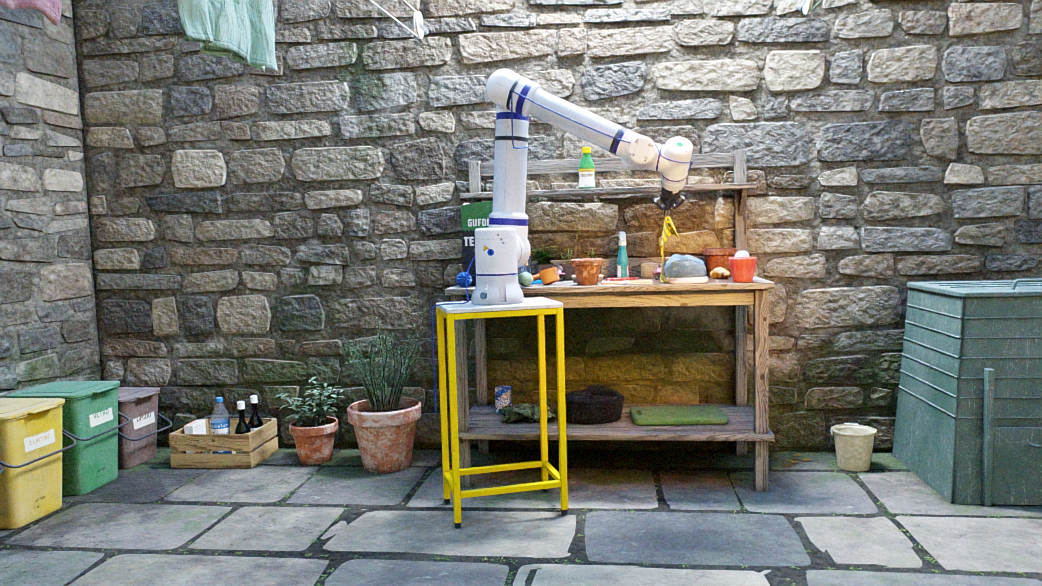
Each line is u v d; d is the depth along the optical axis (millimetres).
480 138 3612
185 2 1541
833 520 2716
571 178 3575
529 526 2742
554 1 3501
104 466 3354
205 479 3395
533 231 3620
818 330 3498
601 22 3492
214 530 2790
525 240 2971
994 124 3314
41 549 2663
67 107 3740
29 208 3488
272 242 3788
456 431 2708
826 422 3531
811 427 3533
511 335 3679
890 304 3437
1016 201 3328
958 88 3322
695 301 3017
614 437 3069
